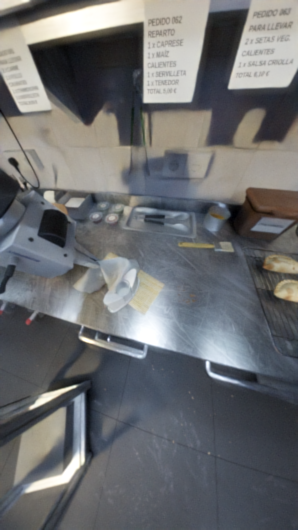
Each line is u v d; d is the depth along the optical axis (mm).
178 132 447
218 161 484
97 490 636
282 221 441
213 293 401
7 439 337
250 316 356
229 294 397
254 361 297
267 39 148
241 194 554
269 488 611
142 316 370
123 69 365
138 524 570
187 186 582
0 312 1113
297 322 340
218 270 450
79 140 537
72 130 514
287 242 512
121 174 609
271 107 355
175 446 721
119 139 503
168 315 369
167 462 687
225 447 708
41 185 769
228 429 749
